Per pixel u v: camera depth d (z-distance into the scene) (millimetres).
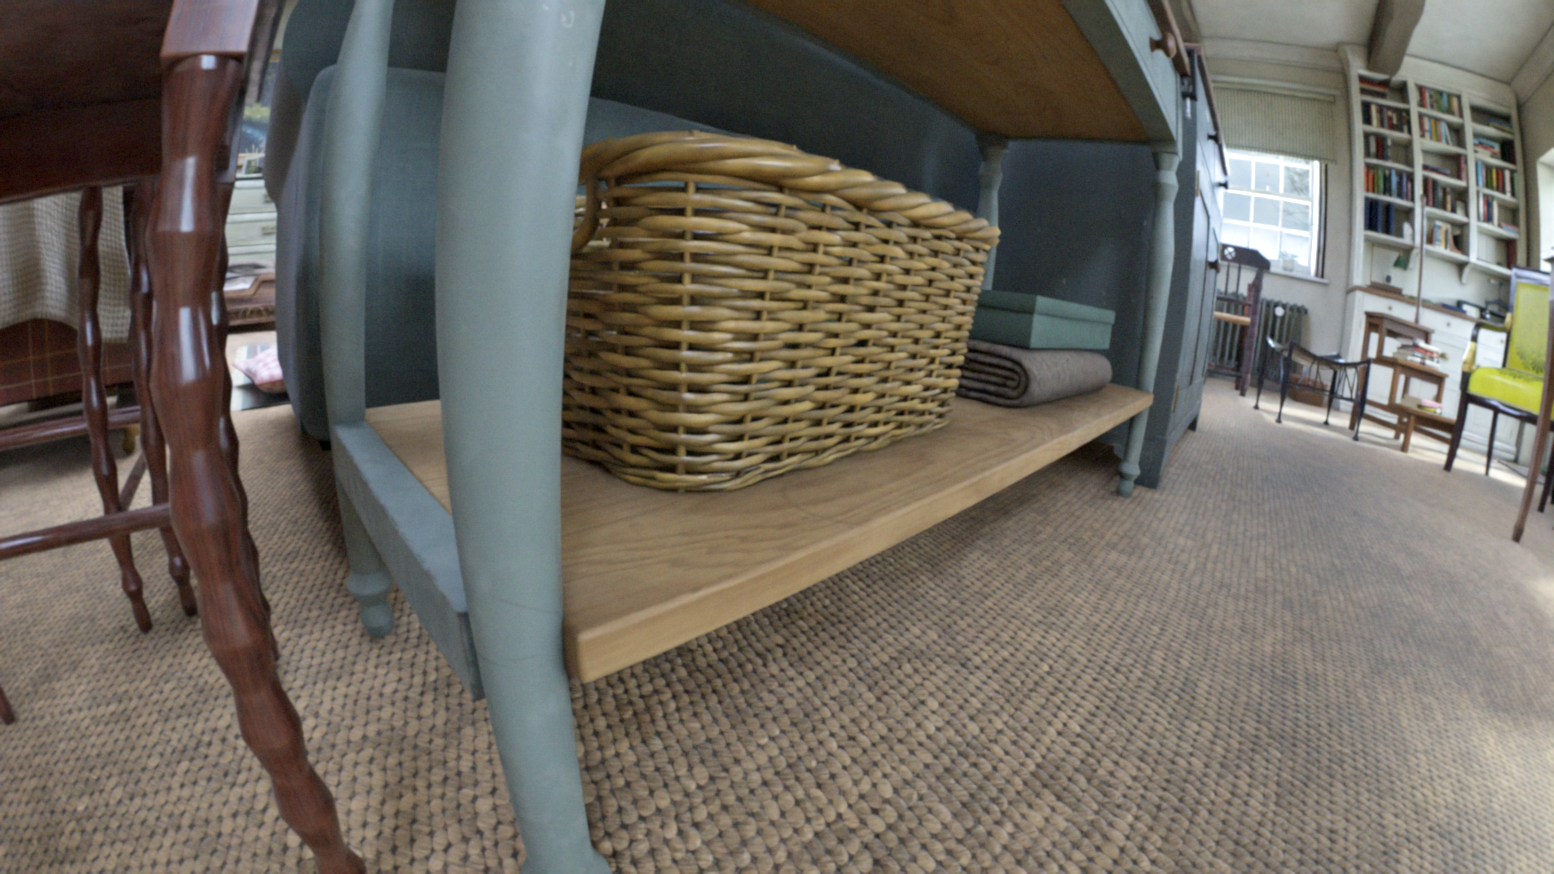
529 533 161
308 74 418
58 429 379
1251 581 636
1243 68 3269
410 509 251
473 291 137
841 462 380
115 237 547
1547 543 691
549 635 174
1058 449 499
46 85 113
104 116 180
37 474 511
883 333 375
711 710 410
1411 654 421
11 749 129
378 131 346
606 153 253
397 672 390
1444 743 275
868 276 346
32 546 185
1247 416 2129
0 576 266
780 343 307
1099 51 551
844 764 365
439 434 368
